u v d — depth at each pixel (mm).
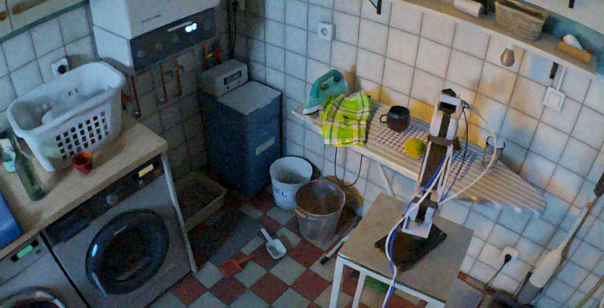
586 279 1544
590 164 1335
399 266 1112
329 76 1777
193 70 2319
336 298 1296
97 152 1469
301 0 1941
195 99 2433
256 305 1957
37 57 1489
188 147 2556
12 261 1142
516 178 1437
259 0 2120
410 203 1084
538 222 1633
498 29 1194
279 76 2320
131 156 1454
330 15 1877
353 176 2325
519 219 1703
